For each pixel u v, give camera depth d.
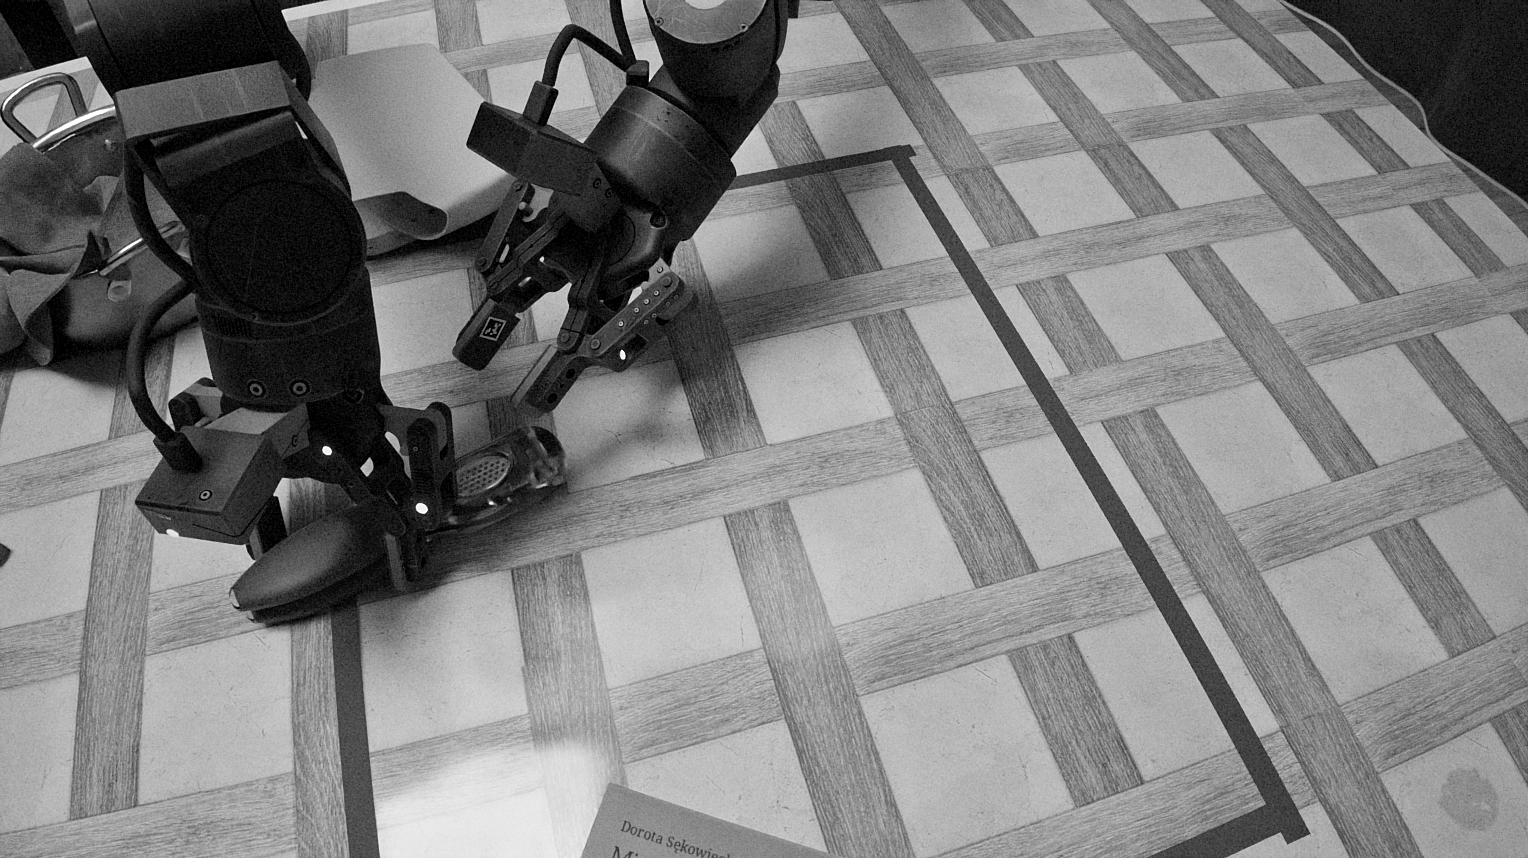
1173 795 0.408
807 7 0.791
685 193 0.446
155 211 0.588
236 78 0.275
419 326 0.571
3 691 0.427
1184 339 0.570
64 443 0.518
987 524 0.491
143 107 0.262
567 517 0.492
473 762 0.416
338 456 0.405
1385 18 0.728
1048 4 0.802
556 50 0.390
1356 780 0.410
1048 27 0.779
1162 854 0.393
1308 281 0.602
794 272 0.601
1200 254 0.615
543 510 0.495
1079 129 0.694
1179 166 0.670
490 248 0.482
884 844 0.397
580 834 0.399
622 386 0.545
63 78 0.581
